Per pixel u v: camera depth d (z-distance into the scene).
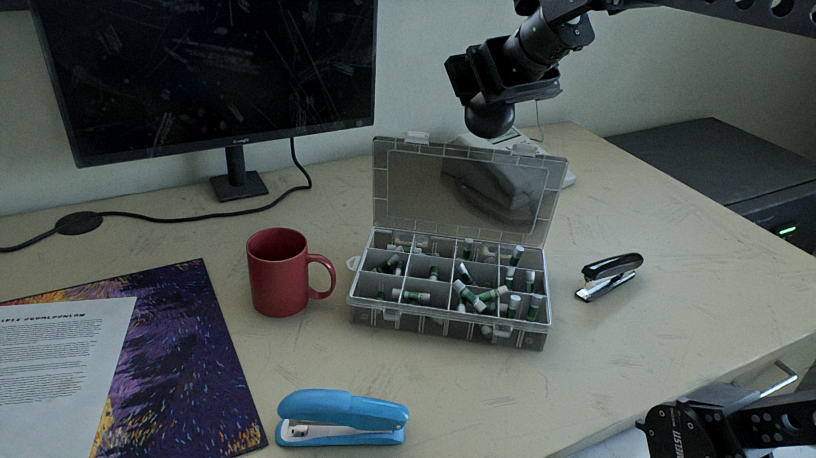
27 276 0.823
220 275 0.849
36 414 0.627
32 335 0.723
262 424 0.636
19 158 0.931
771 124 1.927
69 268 0.843
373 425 0.607
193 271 0.849
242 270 0.862
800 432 0.444
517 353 0.750
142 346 0.719
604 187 1.149
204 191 1.048
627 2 0.473
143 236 0.921
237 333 0.751
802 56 1.799
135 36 0.797
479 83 0.642
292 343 0.742
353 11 0.921
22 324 0.738
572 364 0.739
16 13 0.829
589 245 0.972
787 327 0.824
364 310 0.803
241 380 0.682
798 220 1.383
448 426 0.648
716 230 1.036
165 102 0.862
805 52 1.795
